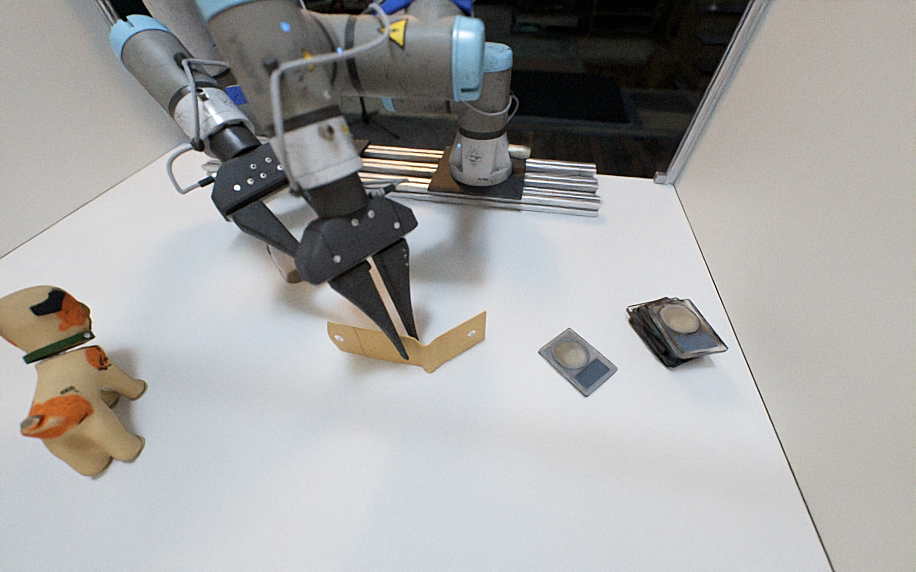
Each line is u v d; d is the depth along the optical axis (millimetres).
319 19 274
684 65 3669
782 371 384
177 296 524
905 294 276
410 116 3084
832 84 370
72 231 634
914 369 264
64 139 647
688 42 3641
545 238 607
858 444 296
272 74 225
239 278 549
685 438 378
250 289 533
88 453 345
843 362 318
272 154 389
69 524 331
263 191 382
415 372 435
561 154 2586
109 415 349
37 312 328
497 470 358
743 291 464
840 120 355
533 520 329
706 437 378
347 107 3238
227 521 331
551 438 379
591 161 2511
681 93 3389
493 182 654
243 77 237
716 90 585
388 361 446
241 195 366
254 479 355
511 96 603
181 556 313
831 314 336
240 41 223
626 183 723
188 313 502
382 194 332
